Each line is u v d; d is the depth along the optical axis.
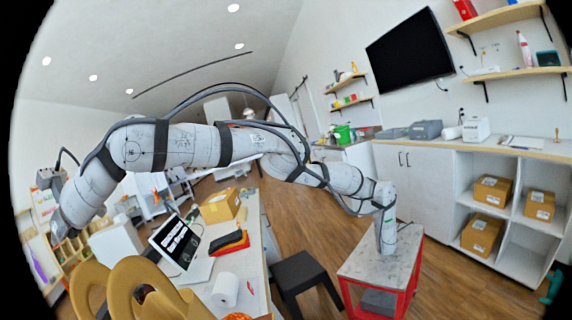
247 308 0.396
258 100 10.781
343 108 2.779
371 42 1.621
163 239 0.489
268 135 0.336
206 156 0.251
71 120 1.626
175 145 0.209
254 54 4.421
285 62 5.118
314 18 2.506
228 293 0.399
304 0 2.512
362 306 0.702
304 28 3.017
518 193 0.451
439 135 1.111
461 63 0.795
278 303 1.103
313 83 3.628
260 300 0.426
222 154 0.267
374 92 1.934
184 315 0.143
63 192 0.088
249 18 2.702
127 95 3.199
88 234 1.660
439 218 1.070
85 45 0.866
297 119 5.998
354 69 1.922
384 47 1.422
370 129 2.236
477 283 0.572
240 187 5.262
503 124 0.622
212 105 7.461
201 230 1.025
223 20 2.479
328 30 2.298
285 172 0.396
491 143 0.612
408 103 1.490
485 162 0.829
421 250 0.727
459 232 1.006
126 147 0.147
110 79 2.127
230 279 0.459
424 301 0.717
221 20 2.455
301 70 4.042
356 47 1.899
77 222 0.102
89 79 1.565
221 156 0.267
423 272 0.952
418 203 1.295
